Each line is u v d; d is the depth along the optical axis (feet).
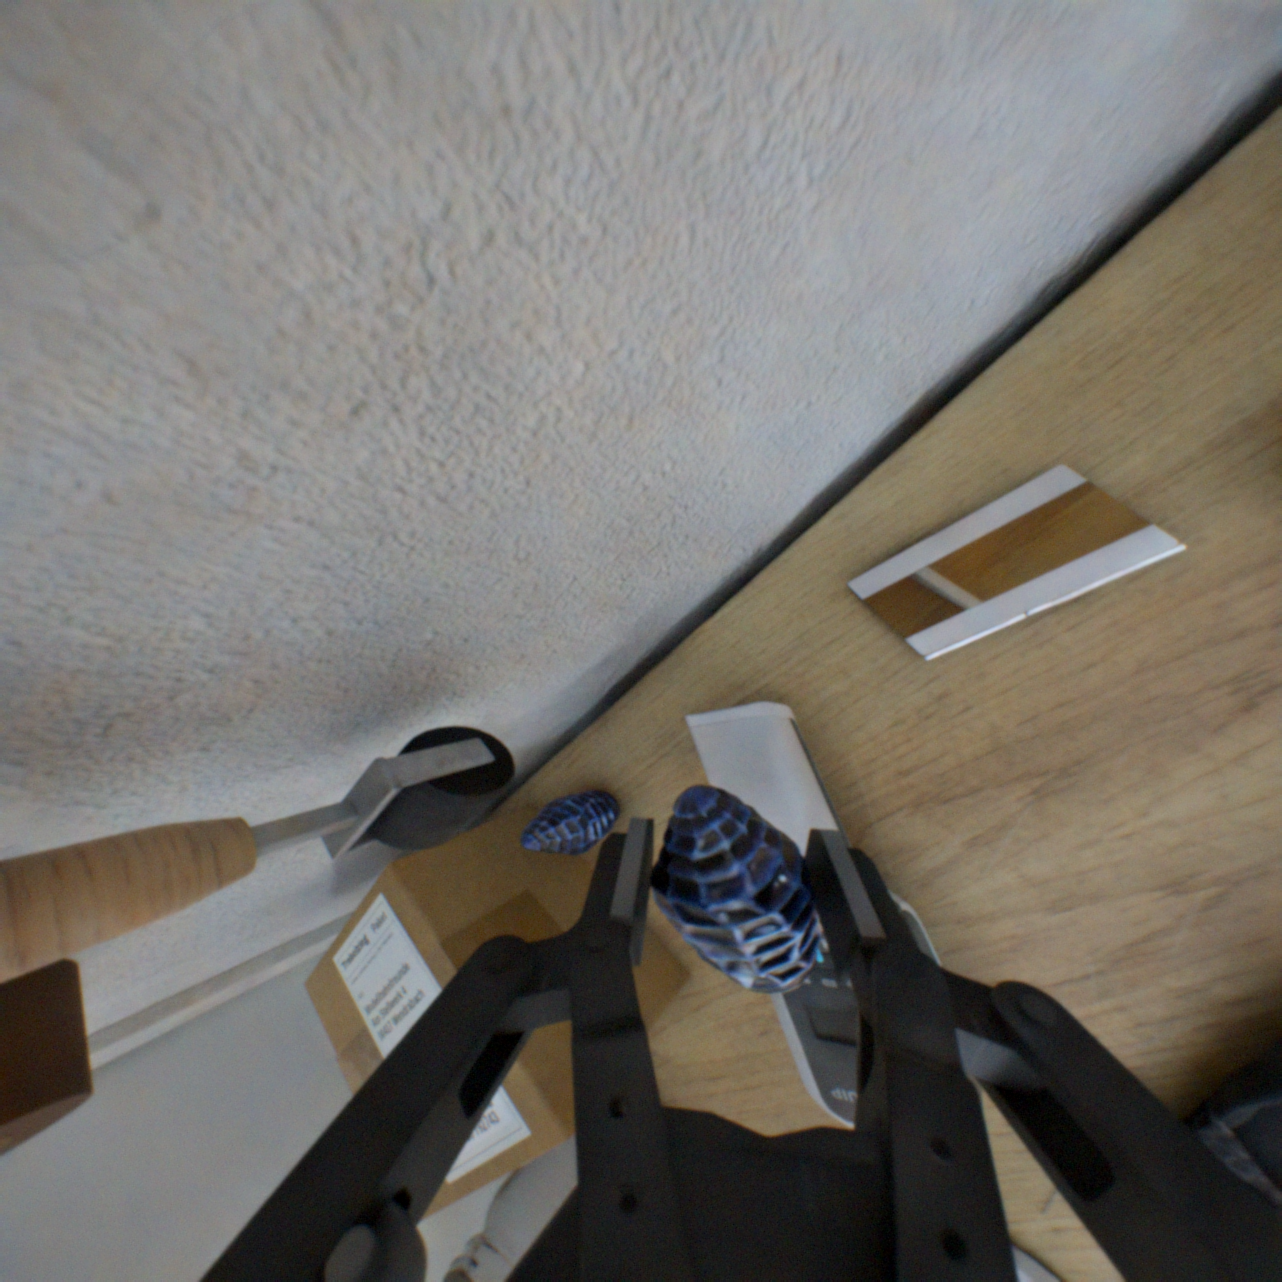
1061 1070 0.236
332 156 0.201
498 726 0.871
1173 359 0.555
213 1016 1.322
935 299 0.525
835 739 0.769
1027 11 0.315
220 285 0.214
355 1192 0.195
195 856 0.326
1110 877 0.592
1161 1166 0.202
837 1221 0.188
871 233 0.398
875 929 0.320
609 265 0.301
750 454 0.579
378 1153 0.207
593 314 0.322
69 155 0.168
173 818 0.540
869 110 0.311
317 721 0.539
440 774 0.442
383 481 0.338
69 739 0.372
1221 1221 0.186
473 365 0.306
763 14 0.241
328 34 0.176
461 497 0.389
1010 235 0.505
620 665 0.969
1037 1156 0.248
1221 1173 0.199
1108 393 0.585
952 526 0.658
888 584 0.703
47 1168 1.011
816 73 0.276
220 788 0.542
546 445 0.393
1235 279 0.527
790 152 0.306
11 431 0.216
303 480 0.307
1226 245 0.531
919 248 0.445
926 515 0.694
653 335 0.362
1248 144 0.521
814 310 0.436
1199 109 0.506
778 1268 0.177
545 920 0.891
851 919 0.327
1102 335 0.588
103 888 0.288
